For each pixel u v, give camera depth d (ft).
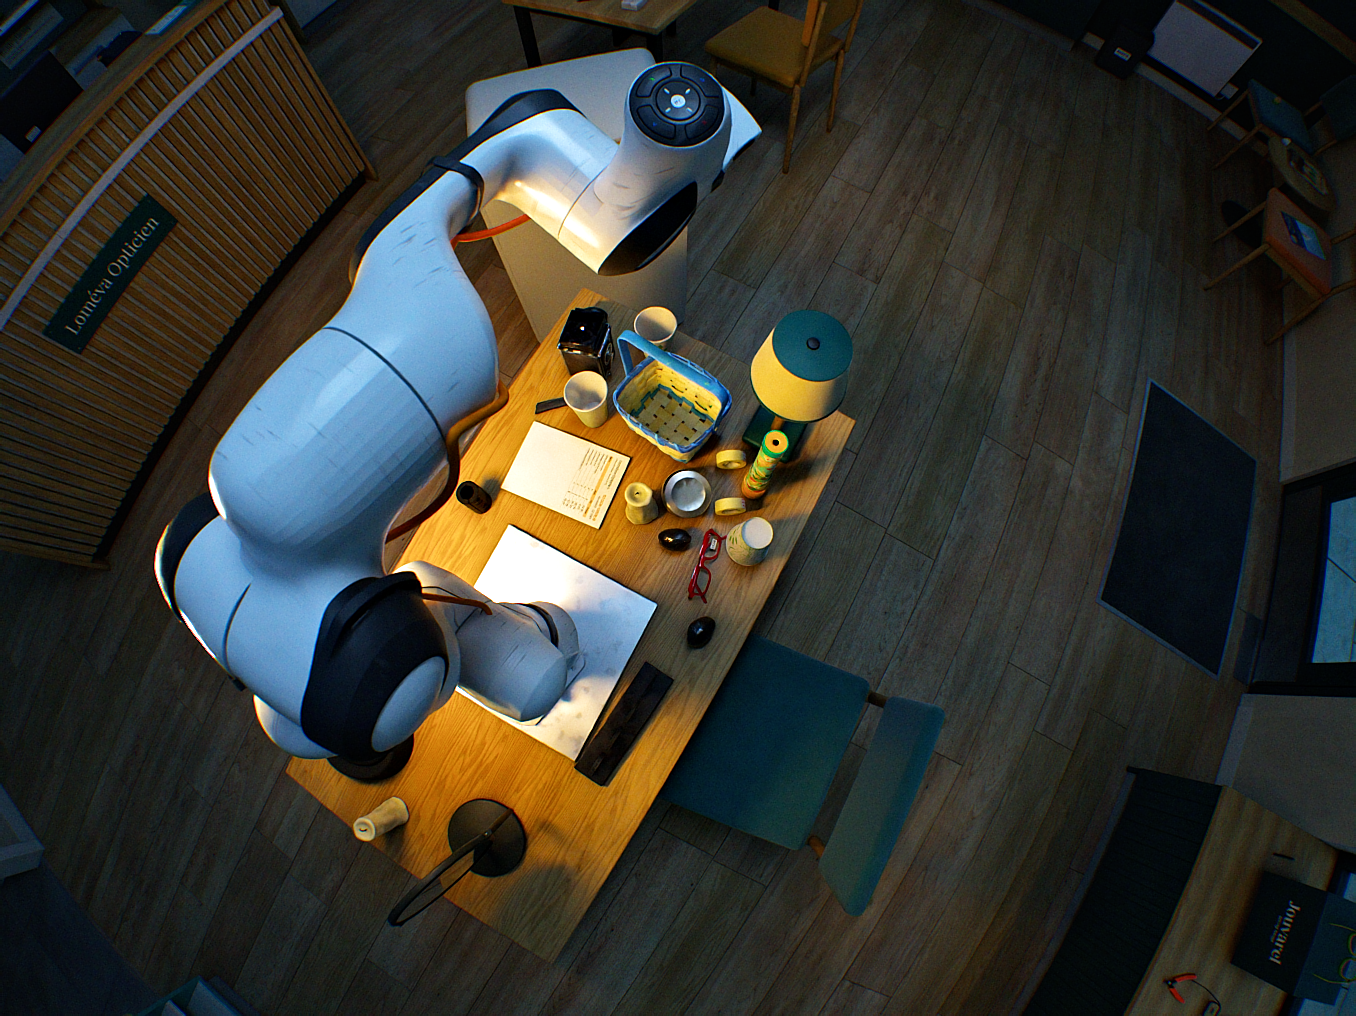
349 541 0.846
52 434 4.368
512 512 3.325
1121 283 6.592
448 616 1.840
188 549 0.867
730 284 6.510
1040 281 6.562
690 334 6.343
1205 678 5.235
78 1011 4.191
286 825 5.032
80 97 3.315
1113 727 5.163
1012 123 7.385
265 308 6.640
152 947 4.546
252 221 5.641
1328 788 3.481
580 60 3.812
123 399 5.100
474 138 1.123
